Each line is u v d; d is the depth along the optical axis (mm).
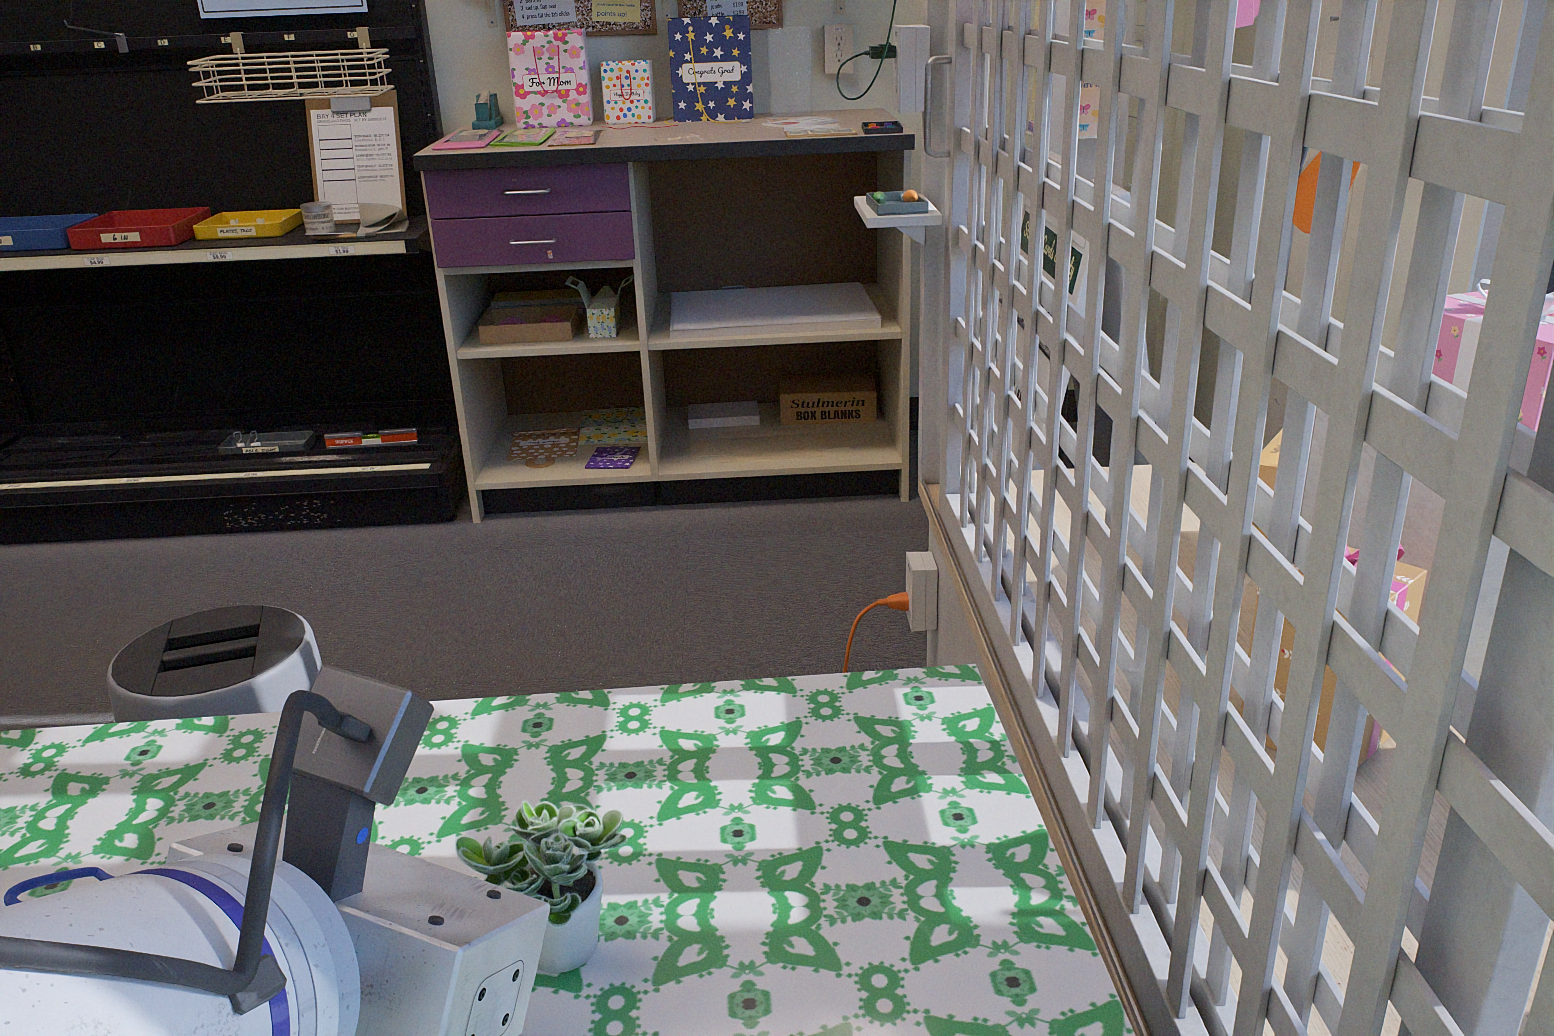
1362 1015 628
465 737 889
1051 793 1261
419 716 477
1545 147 453
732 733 881
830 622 2535
